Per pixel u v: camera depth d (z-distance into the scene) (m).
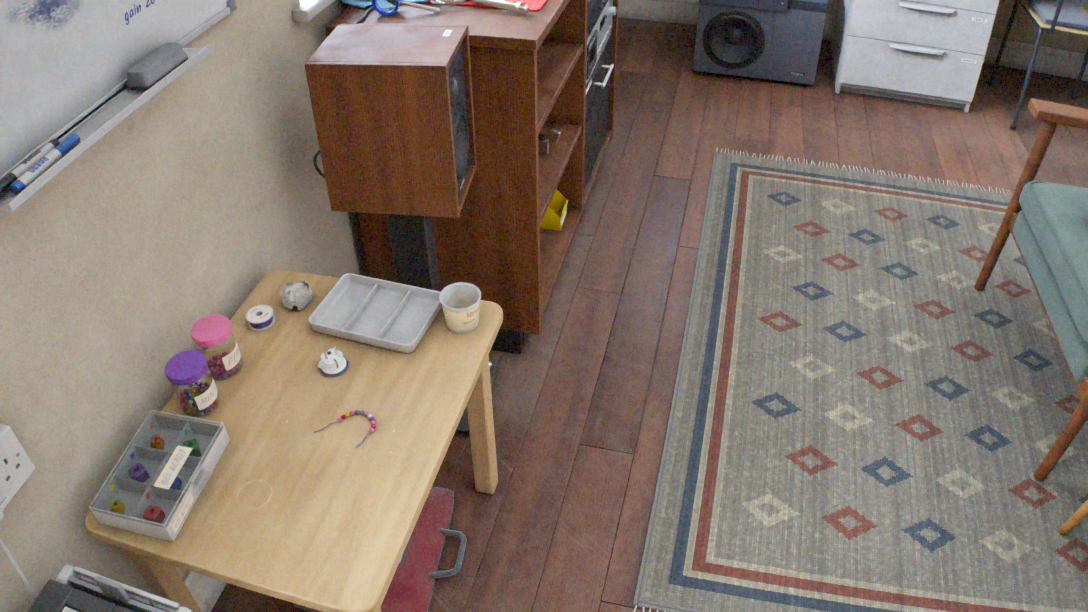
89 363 1.163
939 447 1.843
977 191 2.697
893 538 1.658
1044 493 1.720
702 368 2.069
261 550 1.109
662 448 1.879
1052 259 1.767
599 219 2.593
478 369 1.388
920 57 3.069
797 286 2.313
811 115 3.129
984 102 3.247
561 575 1.630
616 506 1.759
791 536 1.677
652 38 3.724
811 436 1.886
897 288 2.298
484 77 1.650
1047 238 1.803
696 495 1.768
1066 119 1.878
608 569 1.638
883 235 2.499
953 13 2.922
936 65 3.070
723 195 2.681
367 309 1.500
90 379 1.169
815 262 2.397
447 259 1.986
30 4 0.920
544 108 1.806
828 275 2.349
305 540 1.123
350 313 1.493
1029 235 1.962
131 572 1.315
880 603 1.542
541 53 2.042
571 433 1.921
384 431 1.279
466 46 1.514
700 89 3.304
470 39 1.593
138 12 1.126
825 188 2.710
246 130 1.494
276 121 1.594
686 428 1.918
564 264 2.419
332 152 1.493
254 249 1.591
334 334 1.442
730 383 2.026
